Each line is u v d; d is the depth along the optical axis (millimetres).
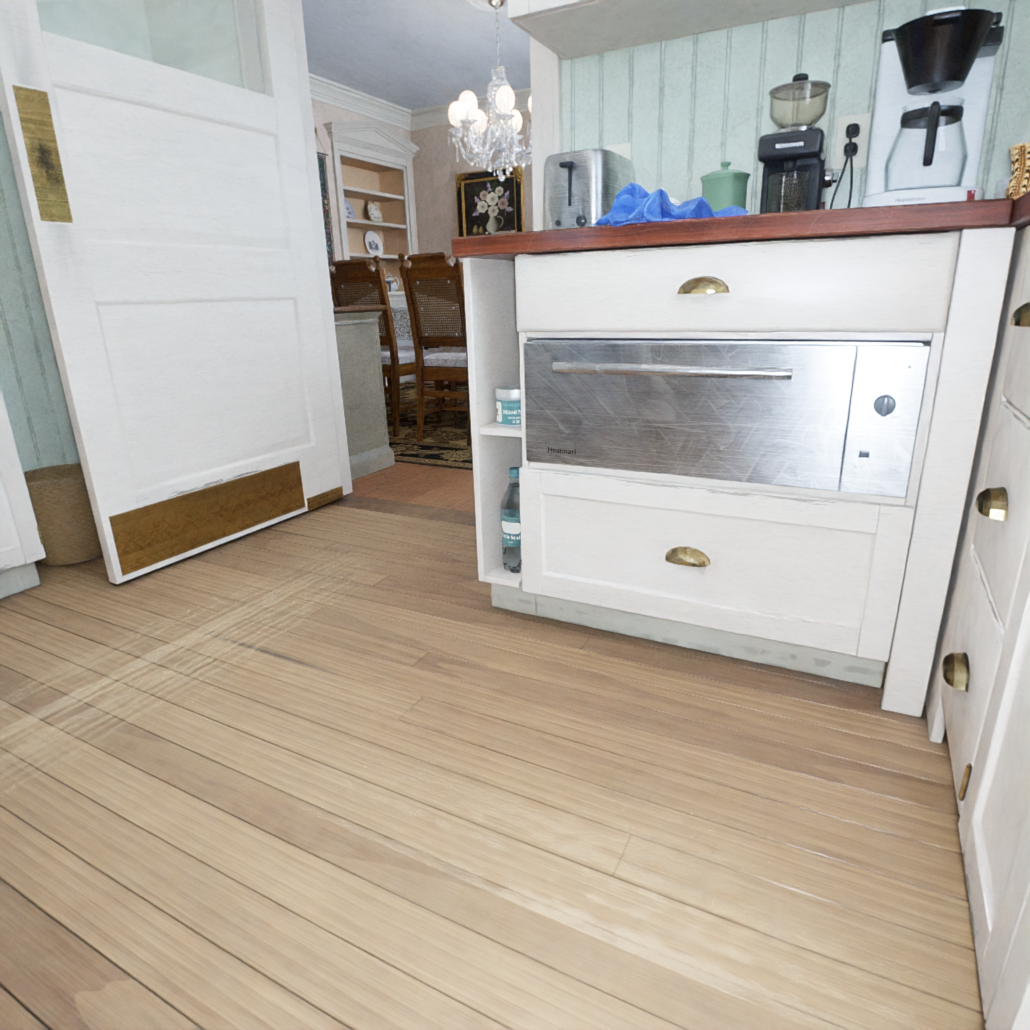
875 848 956
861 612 1245
